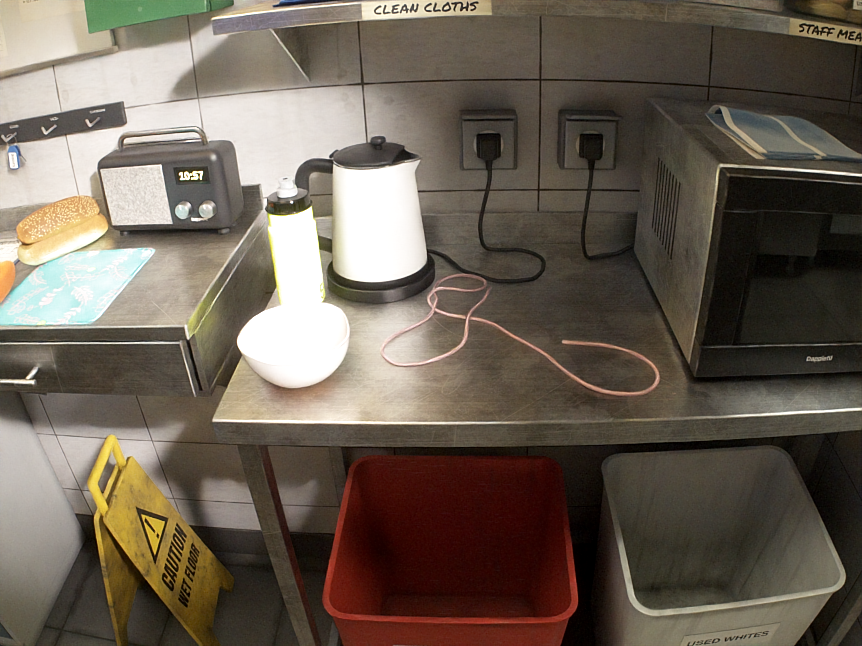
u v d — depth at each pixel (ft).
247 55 3.534
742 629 3.525
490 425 2.636
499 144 3.541
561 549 3.991
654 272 3.352
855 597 3.444
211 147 3.453
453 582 5.195
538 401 2.729
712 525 4.801
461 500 4.740
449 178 3.886
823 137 2.616
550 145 3.748
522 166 3.824
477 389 2.818
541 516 4.741
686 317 2.831
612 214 3.896
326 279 3.736
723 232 2.378
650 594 5.145
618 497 4.667
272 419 2.696
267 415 2.719
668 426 2.605
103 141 3.816
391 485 4.707
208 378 3.106
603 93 3.566
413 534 4.941
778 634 3.595
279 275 3.333
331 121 3.732
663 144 3.069
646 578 5.109
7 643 4.617
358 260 3.412
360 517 4.606
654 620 3.432
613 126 3.485
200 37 3.476
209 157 3.421
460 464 4.575
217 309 3.237
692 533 4.845
